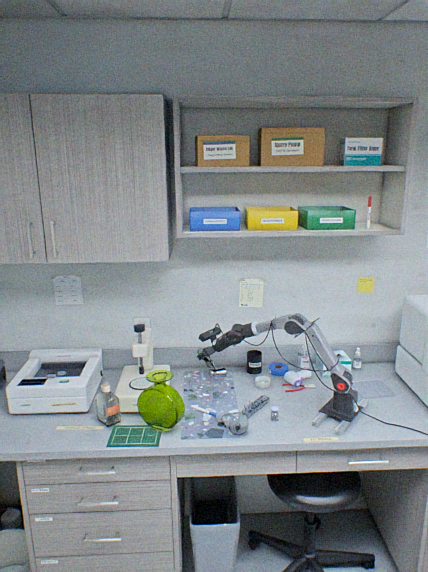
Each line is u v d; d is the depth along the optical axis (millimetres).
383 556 2234
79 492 1688
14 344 2177
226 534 1936
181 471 1687
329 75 1933
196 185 2011
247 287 2161
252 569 2166
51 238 1745
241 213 2054
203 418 1798
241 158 1809
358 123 1977
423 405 1891
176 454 1632
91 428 1736
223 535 1937
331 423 1766
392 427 1740
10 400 1794
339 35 1894
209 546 1952
